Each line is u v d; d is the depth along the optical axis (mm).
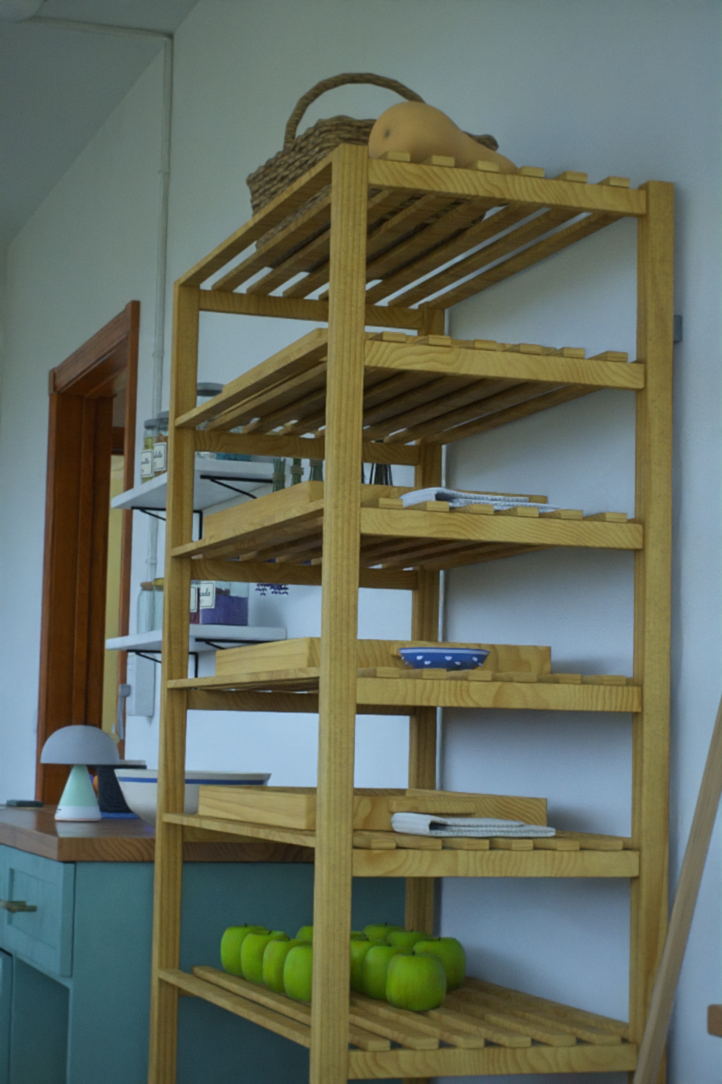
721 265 2461
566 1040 2420
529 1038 2406
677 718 2506
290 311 3203
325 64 3993
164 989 3047
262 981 2890
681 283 2556
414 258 2987
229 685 2856
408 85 3538
